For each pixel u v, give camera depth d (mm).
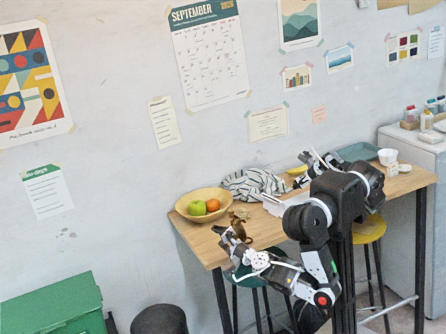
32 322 1797
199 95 2027
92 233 2045
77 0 1732
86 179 1960
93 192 1989
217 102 2068
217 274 1814
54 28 1733
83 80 1830
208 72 2010
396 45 2331
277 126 2223
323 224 1358
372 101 2388
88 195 1985
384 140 2410
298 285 1405
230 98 2086
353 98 2338
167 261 2234
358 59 2276
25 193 1884
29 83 1760
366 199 1616
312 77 2212
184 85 1987
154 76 1929
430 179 2043
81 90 1839
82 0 1739
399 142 2311
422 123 2289
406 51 2366
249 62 2067
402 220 2465
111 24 1803
